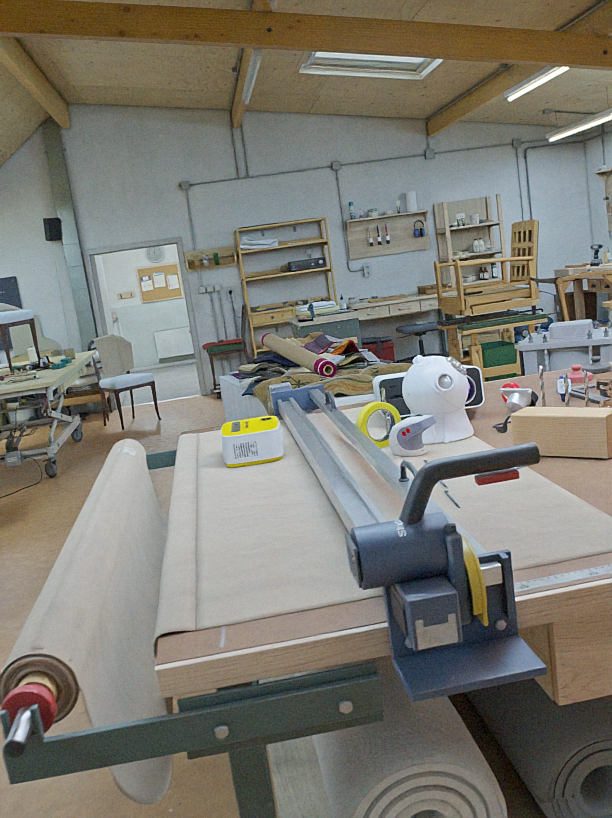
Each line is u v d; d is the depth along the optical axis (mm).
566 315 5159
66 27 4809
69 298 8972
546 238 9563
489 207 9375
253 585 1226
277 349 4704
